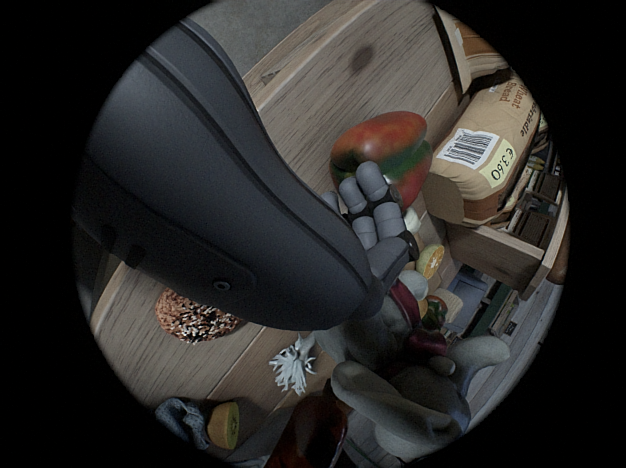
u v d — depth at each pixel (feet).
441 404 0.485
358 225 0.340
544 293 5.436
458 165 0.783
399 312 0.739
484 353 0.605
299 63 0.478
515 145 0.748
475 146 0.781
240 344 0.694
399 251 0.238
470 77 0.837
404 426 0.343
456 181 0.798
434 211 1.079
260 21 2.409
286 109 0.493
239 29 2.323
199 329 0.520
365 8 0.496
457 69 0.785
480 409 4.932
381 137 0.451
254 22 2.376
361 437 6.161
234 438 0.682
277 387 0.938
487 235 1.132
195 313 0.494
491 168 0.730
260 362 0.794
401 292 0.784
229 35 2.294
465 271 4.255
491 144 0.753
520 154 0.775
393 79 0.647
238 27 2.305
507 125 0.757
